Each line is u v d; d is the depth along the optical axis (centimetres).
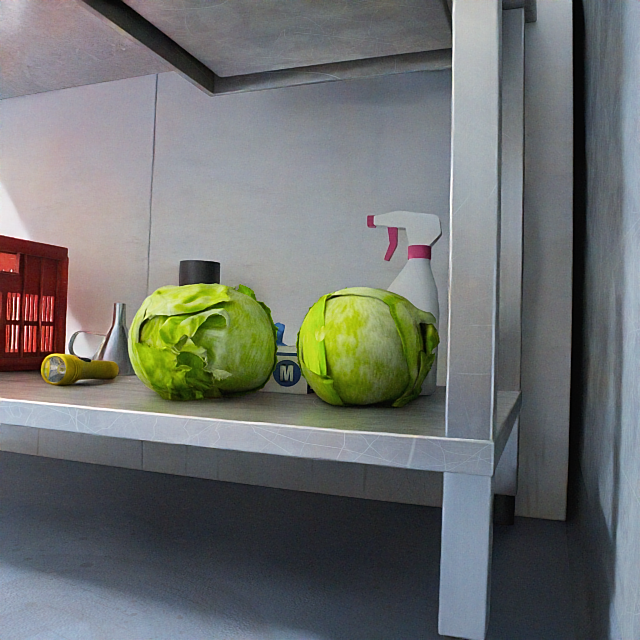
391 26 87.4
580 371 112.4
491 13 51.7
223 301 72.6
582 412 102.7
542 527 98.9
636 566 38.1
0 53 122.9
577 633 62.0
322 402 76.0
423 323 77.0
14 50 121.6
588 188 96.8
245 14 85.1
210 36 91.9
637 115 42.0
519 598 71.1
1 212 148.4
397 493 112.3
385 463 53.4
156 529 92.8
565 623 64.6
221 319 71.3
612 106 59.1
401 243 113.6
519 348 99.6
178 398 73.1
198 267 111.2
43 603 65.6
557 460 103.0
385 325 68.5
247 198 124.9
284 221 121.9
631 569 40.2
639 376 40.0
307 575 76.9
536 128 105.9
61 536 87.6
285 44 94.0
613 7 56.9
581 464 100.8
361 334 67.8
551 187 104.8
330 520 100.5
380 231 115.1
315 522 99.2
